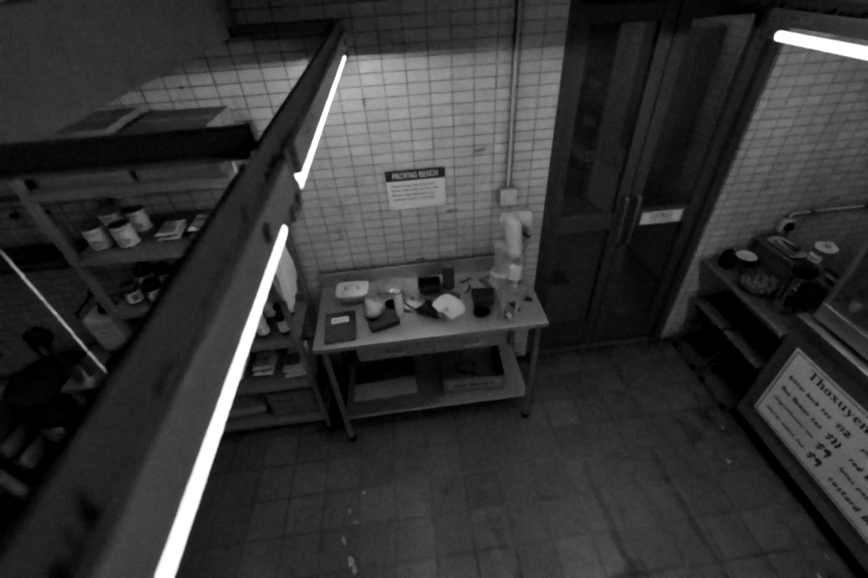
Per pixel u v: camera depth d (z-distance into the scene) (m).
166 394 0.261
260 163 0.488
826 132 2.170
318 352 2.000
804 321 1.969
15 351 2.421
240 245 0.396
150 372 0.252
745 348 2.419
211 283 0.339
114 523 0.201
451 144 1.965
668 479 2.279
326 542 2.110
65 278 2.161
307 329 2.594
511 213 1.957
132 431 0.231
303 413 2.601
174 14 1.139
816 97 2.041
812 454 2.022
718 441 2.438
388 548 2.076
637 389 2.746
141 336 0.247
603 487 2.261
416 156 1.981
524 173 2.106
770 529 2.065
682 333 2.994
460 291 2.286
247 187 0.439
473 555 2.035
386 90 1.782
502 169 2.077
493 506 2.210
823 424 1.949
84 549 0.192
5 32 0.629
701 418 2.559
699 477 2.280
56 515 0.180
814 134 2.169
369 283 2.379
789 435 2.141
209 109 1.663
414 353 2.127
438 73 1.765
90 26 0.811
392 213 2.157
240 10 1.547
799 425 2.076
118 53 0.886
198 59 1.628
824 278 2.203
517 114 1.915
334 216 2.127
